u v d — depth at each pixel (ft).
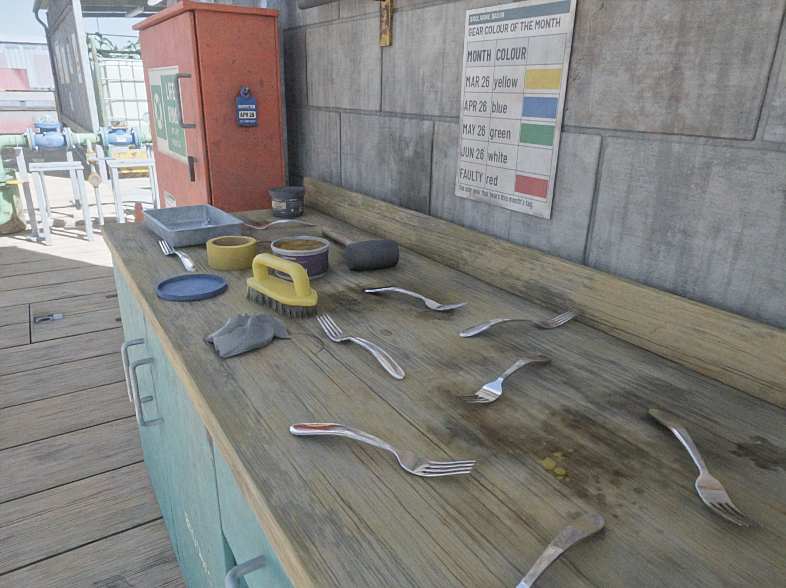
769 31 2.155
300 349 2.593
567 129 3.055
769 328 2.186
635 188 2.752
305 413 2.082
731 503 1.652
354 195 4.845
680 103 2.493
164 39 5.850
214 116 5.284
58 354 8.644
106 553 4.988
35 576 4.741
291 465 1.793
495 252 3.432
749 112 2.262
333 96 5.242
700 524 1.582
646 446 1.928
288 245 3.622
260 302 3.146
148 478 5.951
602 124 2.848
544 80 3.095
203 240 4.251
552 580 1.389
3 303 10.588
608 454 1.881
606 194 2.898
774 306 2.307
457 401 2.184
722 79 2.328
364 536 1.514
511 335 2.789
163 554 4.991
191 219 4.966
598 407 2.163
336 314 3.005
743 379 2.287
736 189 2.354
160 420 3.733
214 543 2.761
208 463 2.517
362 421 2.039
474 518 1.586
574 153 3.026
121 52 30.951
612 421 2.072
